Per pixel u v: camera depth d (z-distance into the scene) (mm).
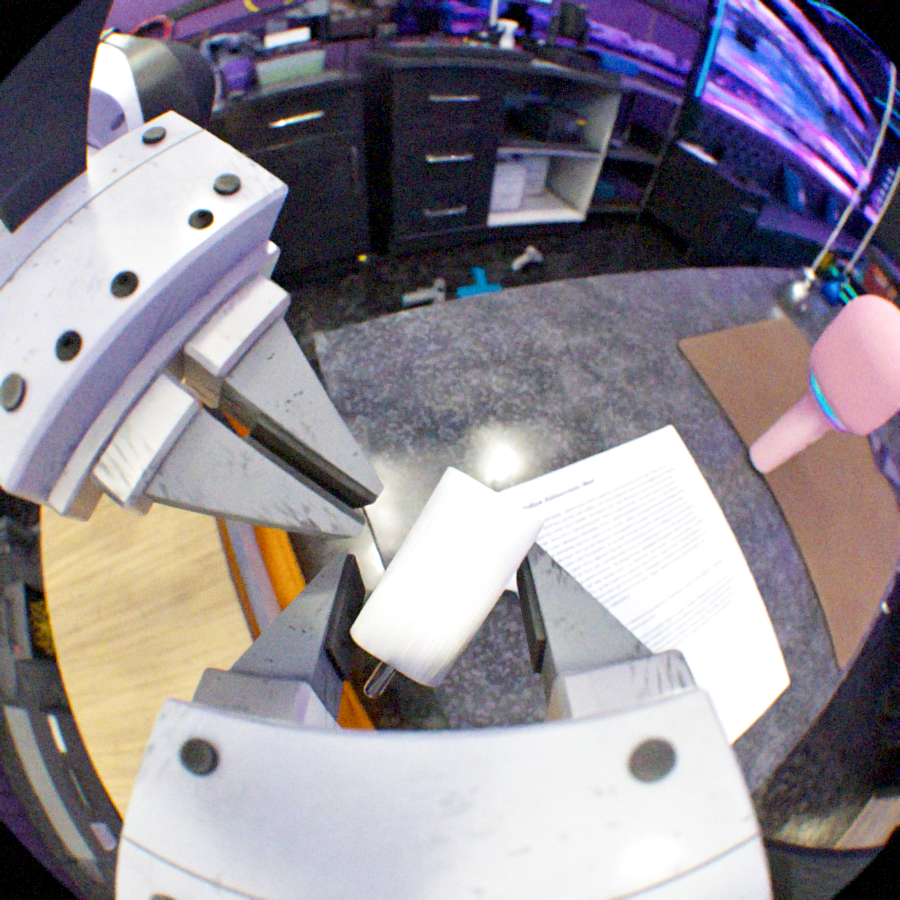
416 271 1541
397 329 380
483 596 85
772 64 968
